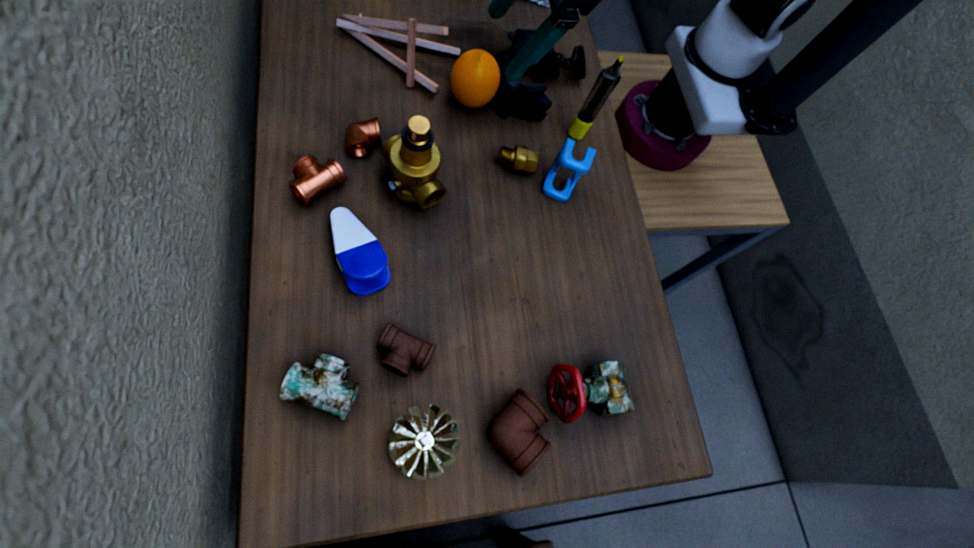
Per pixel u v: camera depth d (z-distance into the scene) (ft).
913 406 3.425
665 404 1.662
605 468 1.537
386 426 1.447
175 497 1.068
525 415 1.422
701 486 4.328
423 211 1.745
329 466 1.375
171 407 1.071
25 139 0.649
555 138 2.003
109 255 0.845
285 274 1.555
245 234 1.796
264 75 1.820
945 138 3.160
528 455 1.379
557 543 3.902
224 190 1.555
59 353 0.697
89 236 0.787
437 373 1.538
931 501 4.757
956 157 3.106
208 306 1.347
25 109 0.652
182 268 1.173
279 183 1.668
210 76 1.467
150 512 0.949
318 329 1.512
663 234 2.731
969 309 3.078
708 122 2.177
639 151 2.696
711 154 2.902
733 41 2.127
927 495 4.772
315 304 1.539
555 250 1.800
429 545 3.747
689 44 2.294
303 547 1.299
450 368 1.553
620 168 2.016
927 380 3.331
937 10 3.169
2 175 0.604
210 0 1.505
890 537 4.525
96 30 0.839
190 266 1.226
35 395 0.644
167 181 1.109
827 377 4.065
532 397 1.438
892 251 3.513
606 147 2.043
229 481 1.459
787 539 4.311
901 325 3.477
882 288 3.594
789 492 4.481
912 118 3.344
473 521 3.833
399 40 1.979
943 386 3.239
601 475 1.526
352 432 1.421
